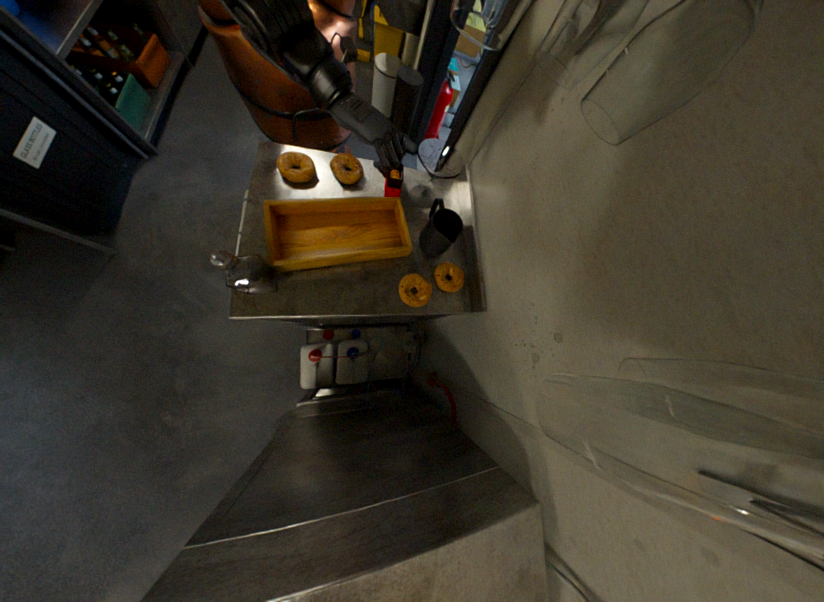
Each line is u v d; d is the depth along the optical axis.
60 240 0.898
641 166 0.217
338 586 0.200
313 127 0.605
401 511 0.295
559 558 0.292
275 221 0.429
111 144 0.916
